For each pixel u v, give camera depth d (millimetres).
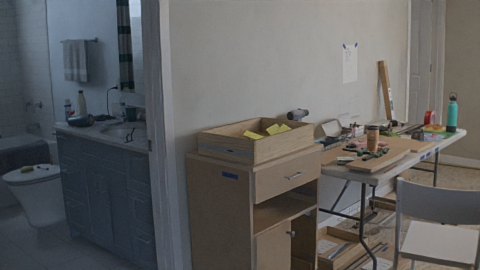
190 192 2416
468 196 1970
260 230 2251
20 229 3622
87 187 3130
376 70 3870
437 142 3084
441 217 2048
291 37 2953
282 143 2289
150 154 2391
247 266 2237
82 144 3071
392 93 4158
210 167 2281
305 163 2405
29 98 4718
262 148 2174
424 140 3137
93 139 2912
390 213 3855
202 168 2321
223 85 2563
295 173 2351
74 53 3754
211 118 2529
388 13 3921
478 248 2028
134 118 3376
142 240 2702
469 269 2067
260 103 2813
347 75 3522
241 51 2632
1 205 4092
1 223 3735
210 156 2307
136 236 2814
